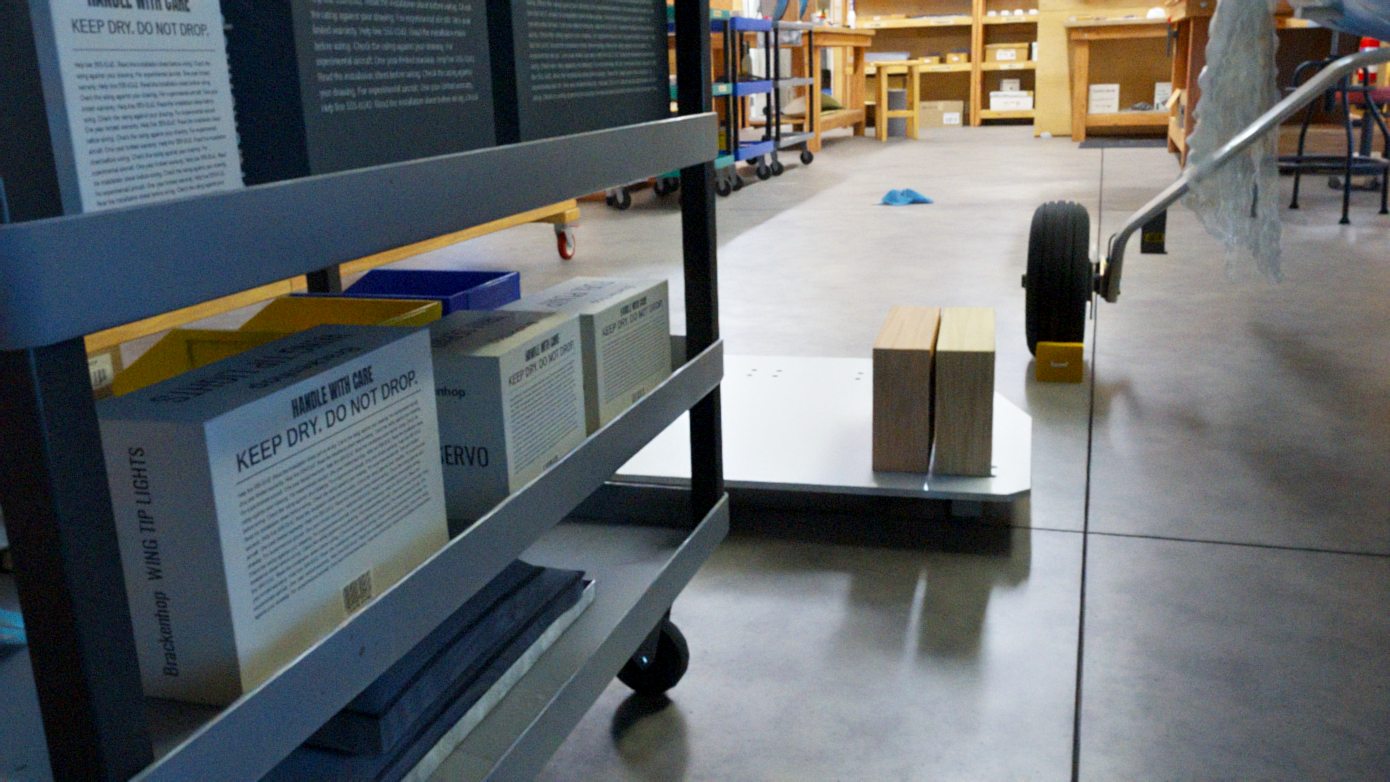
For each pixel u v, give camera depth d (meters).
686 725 1.241
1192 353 2.672
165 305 0.491
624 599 1.130
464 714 0.903
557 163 0.837
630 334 1.089
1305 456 1.982
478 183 0.732
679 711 1.268
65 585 0.458
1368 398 2.291
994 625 1.434
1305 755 1.151
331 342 0.747
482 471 0.857
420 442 0.779
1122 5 9.126
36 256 0.429
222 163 0.569
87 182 0.478
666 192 6.182
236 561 0.610
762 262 4.078
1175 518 1.741
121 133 0.498
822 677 1.328
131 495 0.606
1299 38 6.451
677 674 1.280
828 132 11.148
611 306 1.048
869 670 1.339
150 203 0.481
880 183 6.493
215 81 0.563
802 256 4.173
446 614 0.721
